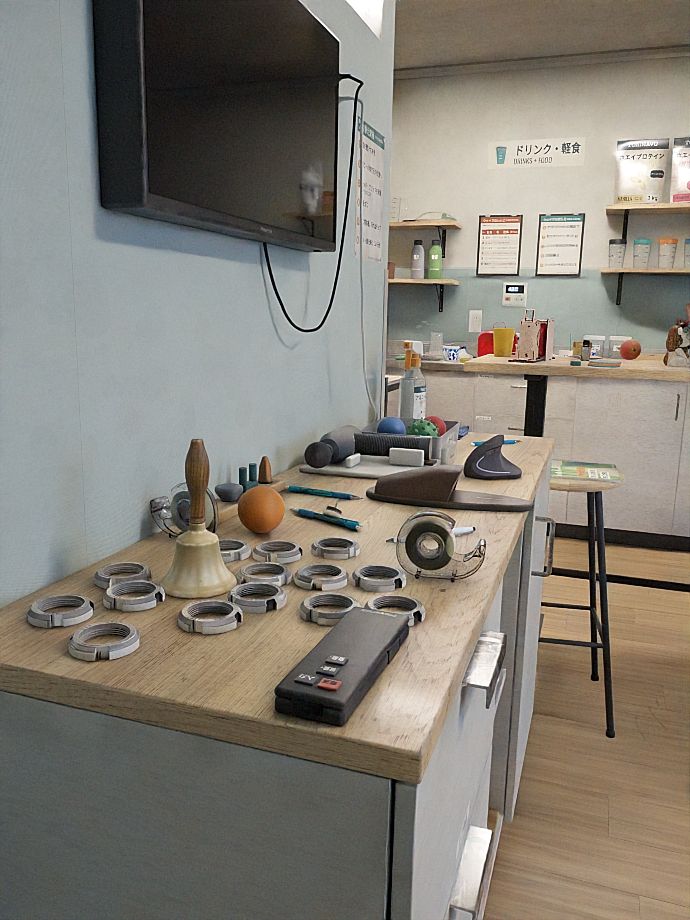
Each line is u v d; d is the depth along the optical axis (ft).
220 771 1.839
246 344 3.917
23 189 2.357
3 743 2.068
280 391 4.385
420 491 3.735
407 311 14.067
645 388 11.155
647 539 11.749
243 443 3.980
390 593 2.583
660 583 7.874
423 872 1.849
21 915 2.171
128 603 2.377
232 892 1.896
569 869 4.891
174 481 3.354
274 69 3.525
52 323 2.531
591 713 6.815
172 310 3.223
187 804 1.892
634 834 5.234
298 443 4.718
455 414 12.167
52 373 2.551
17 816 2.102
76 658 2.060
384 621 2.181
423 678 1.989
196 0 2.848
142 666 2.022
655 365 7.385
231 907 1.906
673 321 12.613
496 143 13.013
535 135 12.796
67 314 2.597
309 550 3.027
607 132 12.428
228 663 2.050
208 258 3.475
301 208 3.965
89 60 2.596
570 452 11.680
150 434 3.142
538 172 12.886
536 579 5.303
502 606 4.705
